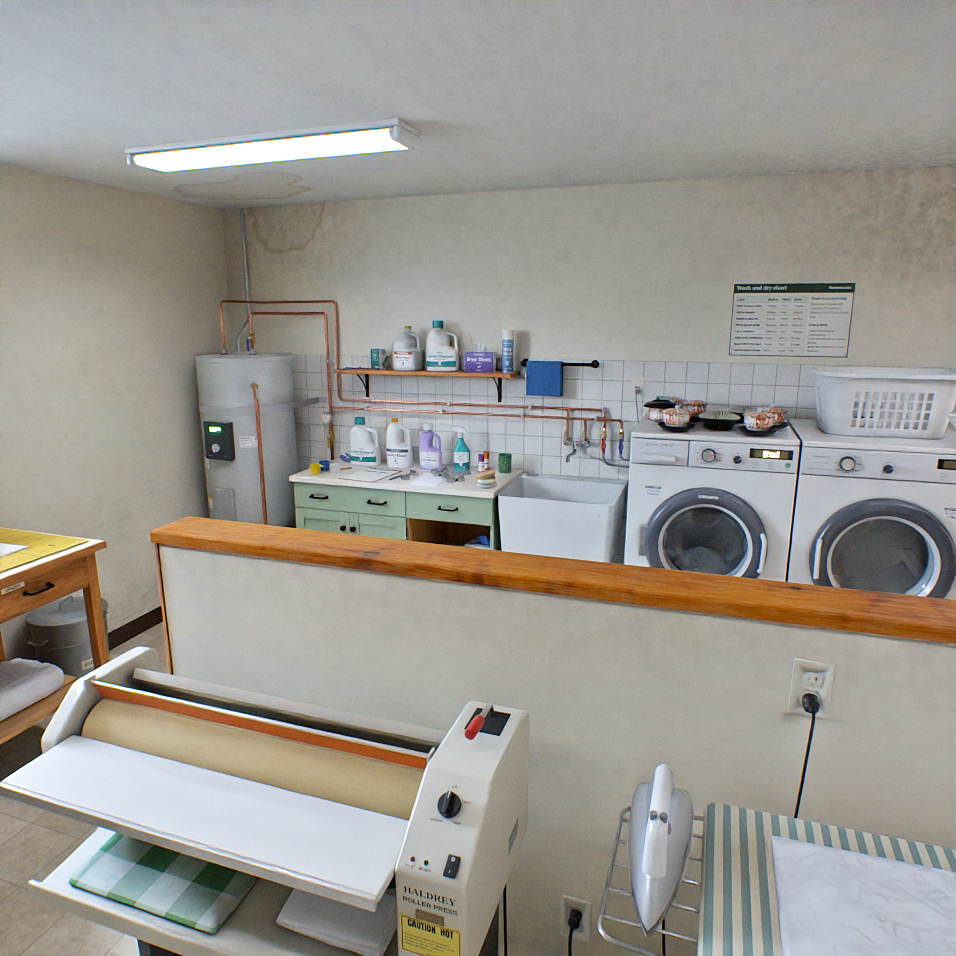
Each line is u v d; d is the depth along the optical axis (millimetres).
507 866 1335
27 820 2488
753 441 2898
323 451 4525
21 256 3138
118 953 1961
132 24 1603
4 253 3061
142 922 1314
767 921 1042
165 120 2398
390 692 1626
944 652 1216
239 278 4452
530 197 3754
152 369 3941
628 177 3424
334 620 1634
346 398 4361
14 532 2866
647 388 3771
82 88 2047
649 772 1454
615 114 2354
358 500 3841
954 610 1261
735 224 3457
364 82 2027
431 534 4116
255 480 4040
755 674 1336
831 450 2805
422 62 1869
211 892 1398
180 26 1619
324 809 1268
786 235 3394
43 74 1922
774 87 2061
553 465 4038
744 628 1324
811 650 1291
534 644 1477
